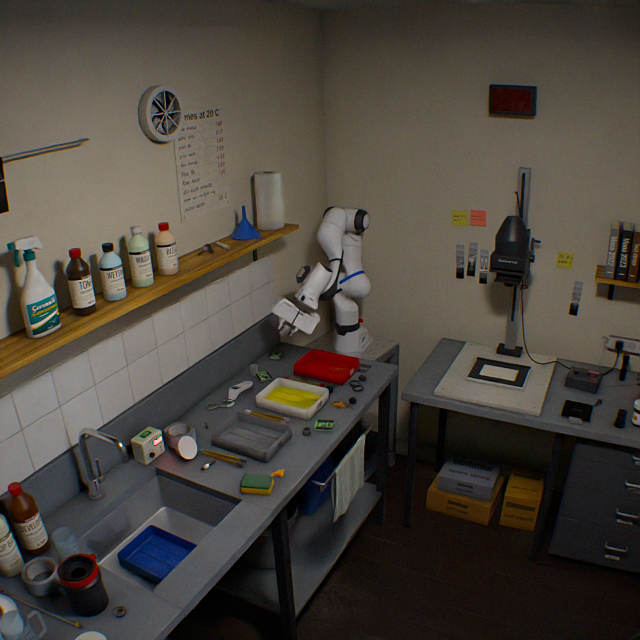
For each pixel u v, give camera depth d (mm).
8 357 1379
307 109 2731
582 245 2513
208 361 2337
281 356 2654
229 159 2273
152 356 2060
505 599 2363
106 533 1756
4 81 1344
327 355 2603
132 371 1979
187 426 2099
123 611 1348
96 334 1812
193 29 1938
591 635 2111
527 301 2741
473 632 2214
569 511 2391
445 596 2416
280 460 1959
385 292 3103
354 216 2641
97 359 1824
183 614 1378
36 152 1488
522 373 2562
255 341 2626
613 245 2270
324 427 2101
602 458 2230
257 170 2456
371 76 2696
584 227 2479
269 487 1782
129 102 1755
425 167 2745
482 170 2617
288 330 2419
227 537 1619
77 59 1537
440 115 2613
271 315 2715
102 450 1875
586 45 2178
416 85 2611
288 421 2176
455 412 3161
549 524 2778
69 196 1623
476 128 2556
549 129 2397
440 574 2541
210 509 1877
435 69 2538
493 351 2810
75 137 1598
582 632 2133
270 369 2568
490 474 2879
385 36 2585
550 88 2326
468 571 2542
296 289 2926
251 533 1633
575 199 2455
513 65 2364
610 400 2366
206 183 2170
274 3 2332
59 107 1523
